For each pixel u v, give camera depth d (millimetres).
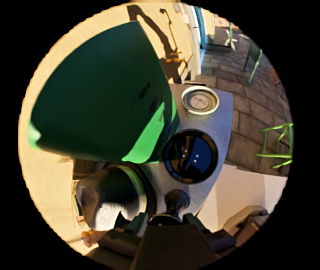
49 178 103
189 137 117
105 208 77
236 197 141
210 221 148
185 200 113
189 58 742
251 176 135
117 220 89
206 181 122
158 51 334
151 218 65
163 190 150
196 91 172
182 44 484
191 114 175
